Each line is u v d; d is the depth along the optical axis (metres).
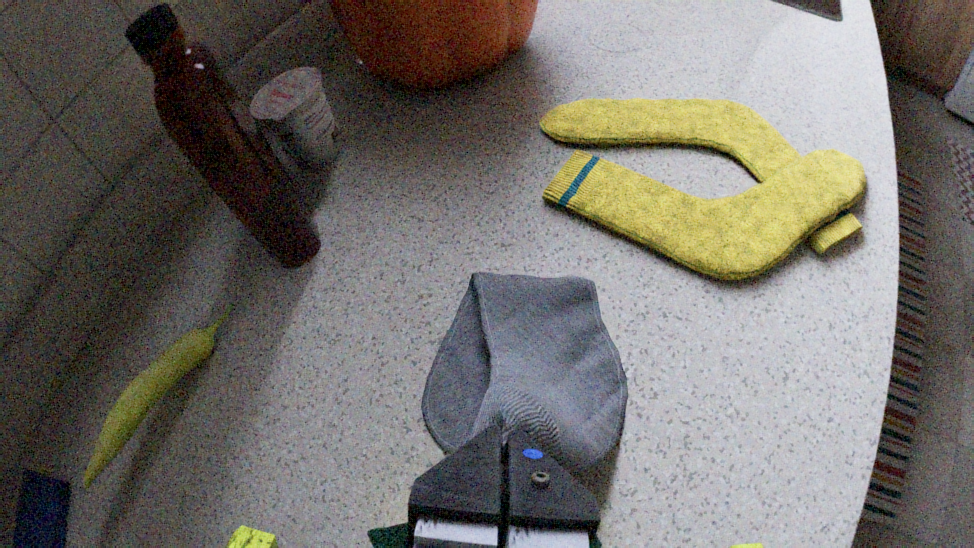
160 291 0.370
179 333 0.341
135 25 0.198
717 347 0.273
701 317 0.285
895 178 0.314
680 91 0.399
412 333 0.311
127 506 0.264
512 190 0.363
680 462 0.241
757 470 0.229
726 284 0.294
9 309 0.279
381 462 0.267
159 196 0.393
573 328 0.291
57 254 0.317
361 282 0.339
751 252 0.293
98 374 0.332
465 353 0.296
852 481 0.210
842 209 0.295
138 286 0.379
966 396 0.915
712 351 0.272
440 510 0.121
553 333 0.290
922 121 1.480
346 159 0.413
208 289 0.360
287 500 0.260
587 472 0.248
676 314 0.289
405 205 0.372
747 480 0.227
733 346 0.271
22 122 0.250
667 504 0.230
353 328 0.320
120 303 0.372
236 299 0.350
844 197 0.295
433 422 0.275
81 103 0.296
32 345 0.298
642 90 0.405
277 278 0.354
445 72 0.406
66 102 0.282
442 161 0.391
